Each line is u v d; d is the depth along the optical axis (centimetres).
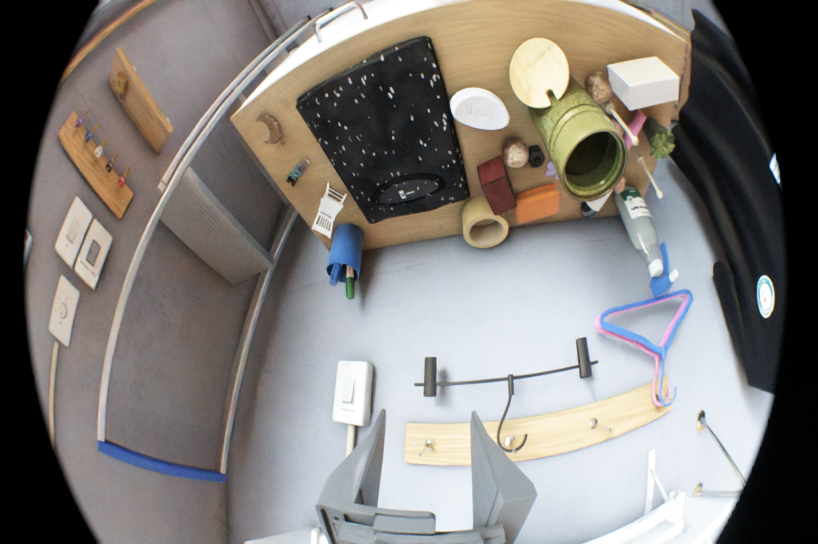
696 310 27.3
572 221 50.5
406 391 47.2
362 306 59.3
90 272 17.1
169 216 40.3
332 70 29.5
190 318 48.9
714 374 18.4
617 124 26.1
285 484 44.0
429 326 51.8
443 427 40.7
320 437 47.6
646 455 23.1
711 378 18.8
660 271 29.3
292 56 40.7
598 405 31.9
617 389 32.2
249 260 59.1
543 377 39.6
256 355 63.7
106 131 17.7
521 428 36.0
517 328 45.4
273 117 34.1
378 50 27.4
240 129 35.6
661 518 9.7
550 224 52.3
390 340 53.2
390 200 48.5
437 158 40.2
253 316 57.0
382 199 48.5
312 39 46.5
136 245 32.5
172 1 22.1
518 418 37.1
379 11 33.2
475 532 8.0
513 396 40.2
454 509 34.0
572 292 44.0
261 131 36.8
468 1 20.7
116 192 24.2
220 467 39.8
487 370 44.0
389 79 29.6
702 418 17.1
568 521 25.1
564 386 37.3
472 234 53.7
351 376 48.5
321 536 26.2
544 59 22.0
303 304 65.8
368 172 43.4
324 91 30.7
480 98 30.0
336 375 53.4
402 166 41.8
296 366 57.7
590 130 18.7
